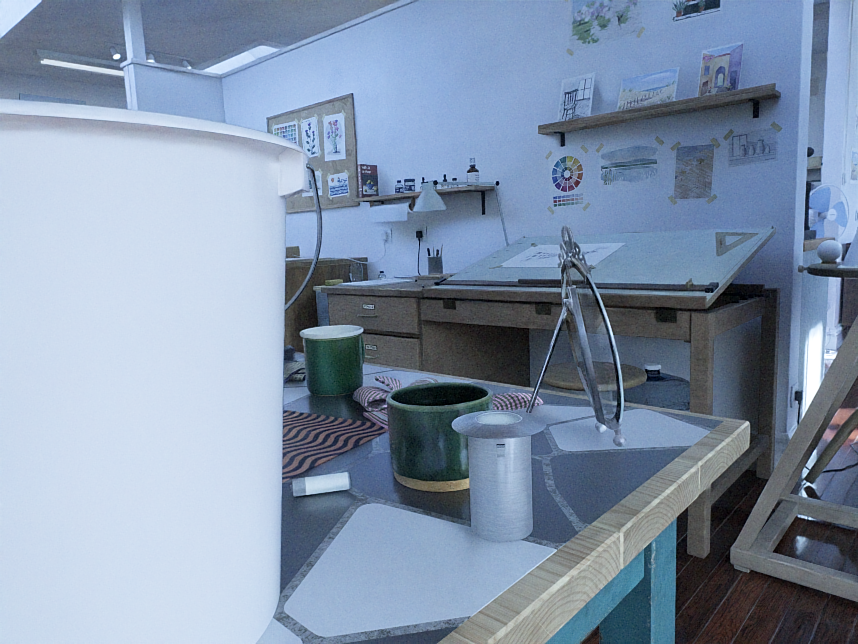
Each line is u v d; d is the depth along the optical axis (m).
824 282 2.771
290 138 4.119
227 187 0.270
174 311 0.255
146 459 0.256
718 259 1.985
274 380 0.329
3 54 5.202
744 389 2.422
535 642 0.362
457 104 3.170
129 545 0.257
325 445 0.648
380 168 3.606
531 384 3.096
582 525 0.450
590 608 0.569
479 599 0.365
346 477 0.528
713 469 0.589
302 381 0.957
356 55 3.613
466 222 3.234
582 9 2.654
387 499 0.510
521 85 2.905
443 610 0.356
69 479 0.239
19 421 0.227
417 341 2.460
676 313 1.756
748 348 2.392
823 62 6.299
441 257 3.204
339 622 0.349
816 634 1.448
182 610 0.280
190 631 0.285
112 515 0.251
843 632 1.451
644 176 2.571
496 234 3.116
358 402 0.819
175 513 0.269
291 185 0.317
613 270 2.116
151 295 0.246
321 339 0.843
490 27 2.976
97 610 0.254
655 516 0.487
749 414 2.422
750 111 2.277
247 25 4.775
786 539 1.886
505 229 2.906
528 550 0.418
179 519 0.271
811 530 1.934
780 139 2.225
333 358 0.848
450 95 3.192
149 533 0.262
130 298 0.241
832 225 4.505
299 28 4.894
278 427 0.342
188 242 0.256
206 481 0.280
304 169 0.319
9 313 0.219
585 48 2.668
